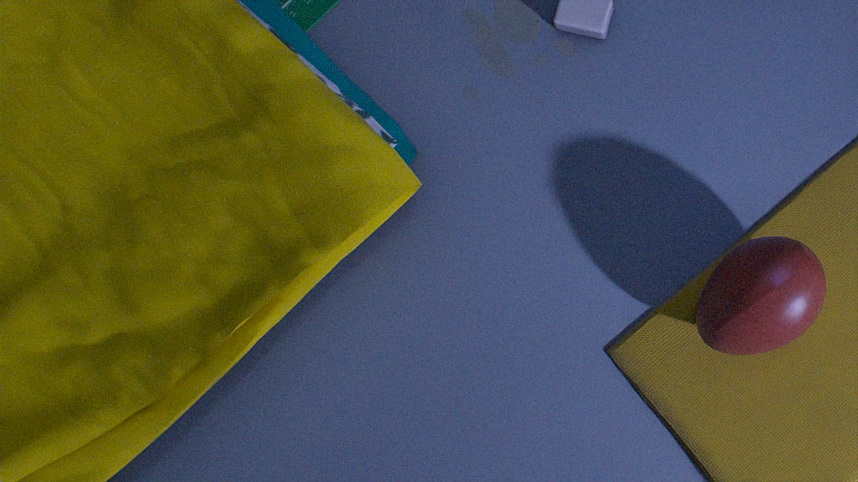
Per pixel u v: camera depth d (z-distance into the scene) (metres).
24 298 0.421
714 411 0.437
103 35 0.462
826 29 0.503
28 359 0.412
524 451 0.433
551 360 0.446
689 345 0.446
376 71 0.489
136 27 0.458
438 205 0.468
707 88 0.491
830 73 0.496
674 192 0.473
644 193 0.473
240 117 0.449
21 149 0.448
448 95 0.486
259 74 0.442
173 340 0.418
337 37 0.495
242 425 0.433
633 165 0.477
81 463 0.394
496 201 0.469
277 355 0.443
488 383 0.442
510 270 0.459
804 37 0.502
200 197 0.442
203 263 0.431
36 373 0.411
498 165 0.475
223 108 0.453
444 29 0.498
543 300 0.455
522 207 0.469
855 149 0.481
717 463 0.428
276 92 0.439
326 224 0.429
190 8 0.444
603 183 0.474
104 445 0.399
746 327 0.401
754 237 0.465
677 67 0.494
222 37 0.444
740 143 0.482
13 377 0.408
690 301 0.454
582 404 0.440
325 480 0.427
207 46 0.448
